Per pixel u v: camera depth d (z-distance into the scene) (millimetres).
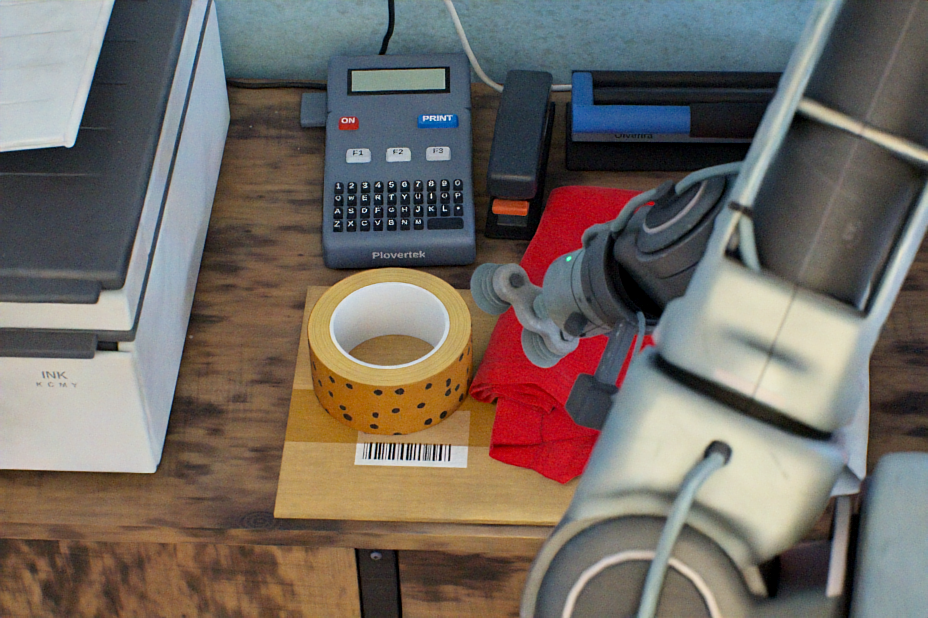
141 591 1396
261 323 1432
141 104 1306
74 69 1238
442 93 1539
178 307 1376
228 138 1572
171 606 1407
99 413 1276
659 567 790
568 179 1534
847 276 818
